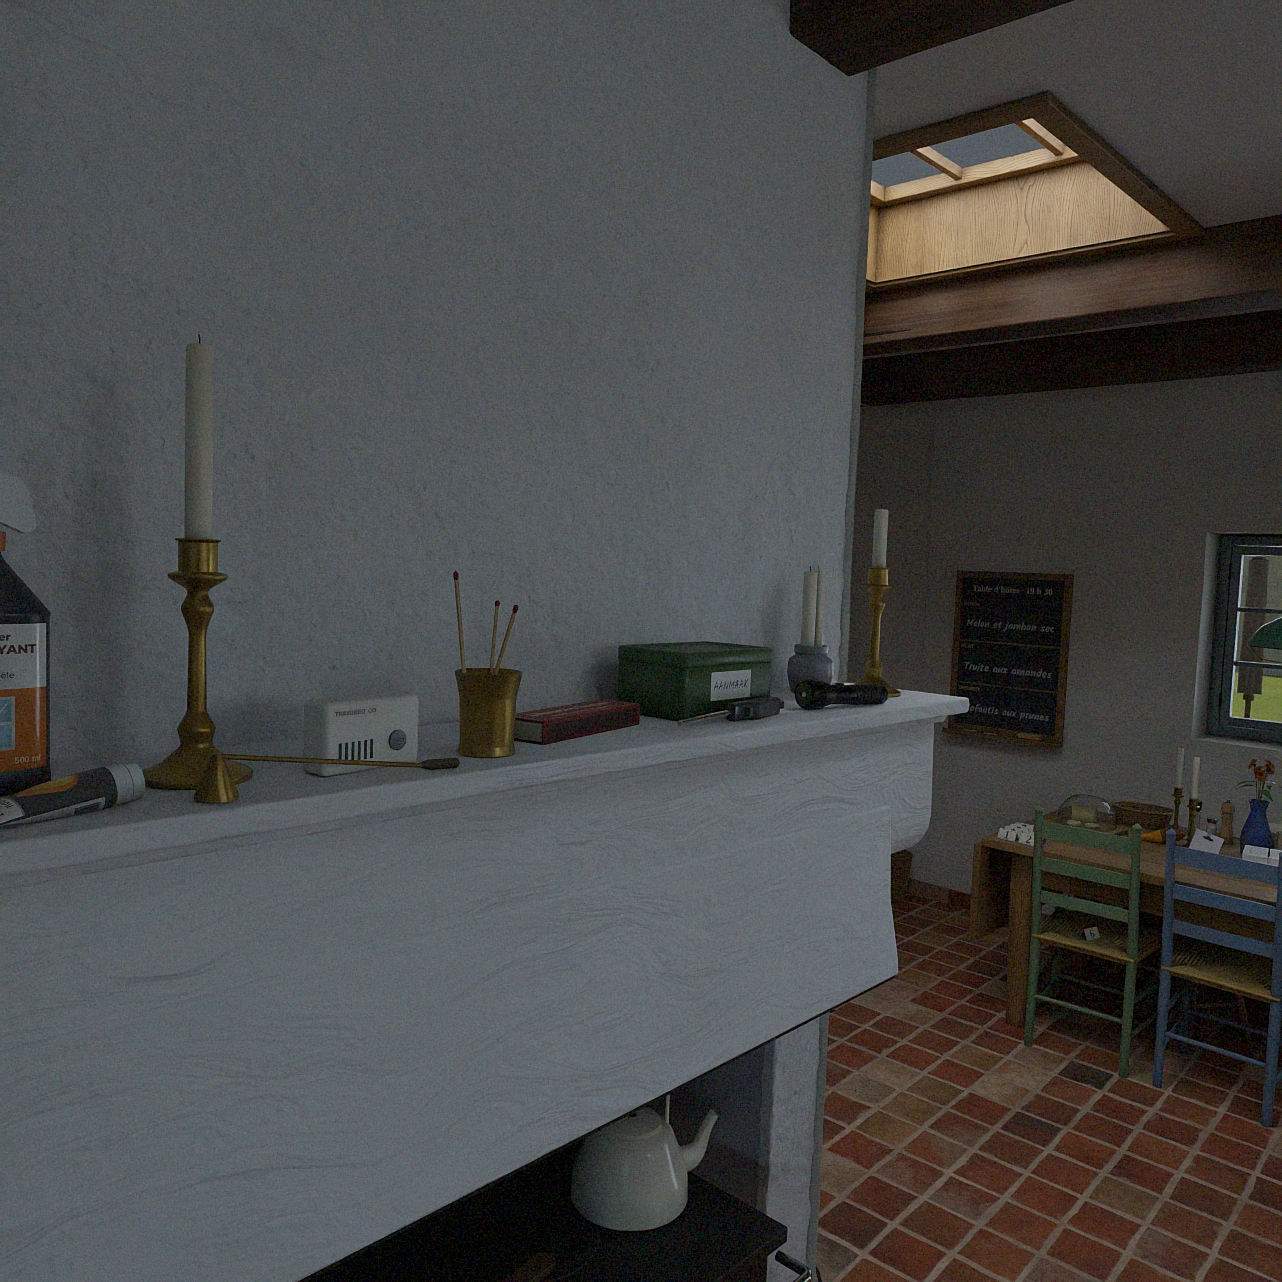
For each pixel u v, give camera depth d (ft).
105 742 3.220
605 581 4.733
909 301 12.042
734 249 5.221
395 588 3.931
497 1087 3.549
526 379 4.315
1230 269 9.756
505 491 4.282
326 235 3.618
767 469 5.559
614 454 4.726
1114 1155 10.824
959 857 18.656
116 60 3.092
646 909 4.097
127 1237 2.677
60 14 2.976
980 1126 11.288
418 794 3.081
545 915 3.713
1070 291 10.772
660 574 5.008
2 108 2.892
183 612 2.926
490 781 3.275
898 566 19.360
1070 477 17.134
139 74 3.144
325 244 3.621
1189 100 7.297
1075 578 17.125
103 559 3.177
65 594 3.110
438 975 3.381
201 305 3.337
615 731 4.097
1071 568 17.165
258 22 3.397
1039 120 7.516
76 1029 2.606
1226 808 13.929
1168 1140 11.159
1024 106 7.331
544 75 4.263
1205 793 15.846
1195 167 8.467
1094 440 16.856
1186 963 12.343
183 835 2.581
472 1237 5.121
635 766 3.758
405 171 3.830
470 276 4.080
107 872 2.643
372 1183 3.179
